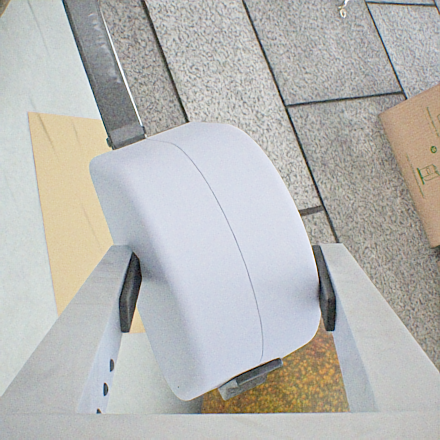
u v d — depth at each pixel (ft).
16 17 1.310
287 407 1.129
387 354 0.457
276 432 0.297
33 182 1.235
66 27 1.375
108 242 1.292
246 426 0.301
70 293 1.216
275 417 0.306
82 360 0.455
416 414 0.305
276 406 1.132
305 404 1.126
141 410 1.234
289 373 1.139
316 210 5.633
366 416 0.305
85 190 1.294
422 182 6.353
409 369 0.438
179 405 1.284
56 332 0.493
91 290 0.562
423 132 6.253
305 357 1.146
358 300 0.538
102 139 1.350
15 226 1.190
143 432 0.298
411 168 6.395
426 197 6.355
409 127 6.329
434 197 6.305
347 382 0.506
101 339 0.483
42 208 1.230
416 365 0.443
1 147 1.216
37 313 1.169
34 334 1.155
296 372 1.138
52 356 0.460
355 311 0.520
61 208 1.253
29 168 1.238
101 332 0.493
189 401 1.299
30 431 0.298
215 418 0.306
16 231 1.189
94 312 0.524
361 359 0.453
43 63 1.318
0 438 0.293
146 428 0.300
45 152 1.266
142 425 0.302
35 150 1.254
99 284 0.574
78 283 1.231
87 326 0.502
